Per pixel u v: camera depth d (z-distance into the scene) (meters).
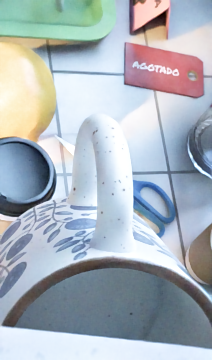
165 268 0.234
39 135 0.615
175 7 0.760
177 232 0.666
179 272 0.237
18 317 0.228
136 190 0.659
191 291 0.238
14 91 0.583
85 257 0.229
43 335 0.147
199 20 0.765
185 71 0.733
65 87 0.680
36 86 0.591
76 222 0.267
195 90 0.729
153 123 0.700
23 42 0.682
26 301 0.227
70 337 0.147
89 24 0.705
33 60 0.601
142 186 0.664
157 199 0.671
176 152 0.697
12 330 0.148
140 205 0.654
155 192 0.673
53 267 0.230
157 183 0.677
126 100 0.699
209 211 0.686
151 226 0.659
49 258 0.239
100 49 0.709
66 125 0.666
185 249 0.662
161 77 0.720
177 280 0.236
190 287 0.238
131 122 0.692
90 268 0.228
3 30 0.654
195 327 0.272
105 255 0.229
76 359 0.133
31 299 0.227
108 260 0.228
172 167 0.689
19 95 0.584
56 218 0.277
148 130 0.695
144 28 0.737
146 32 0.736
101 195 0.234
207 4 0.777
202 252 0.605
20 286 0.234
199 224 0.677
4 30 0.654
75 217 0.273
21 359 0.130
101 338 0.149
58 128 0.662
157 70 0.721
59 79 0.681
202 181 0.695
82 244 0.242
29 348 0.137
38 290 0.226
